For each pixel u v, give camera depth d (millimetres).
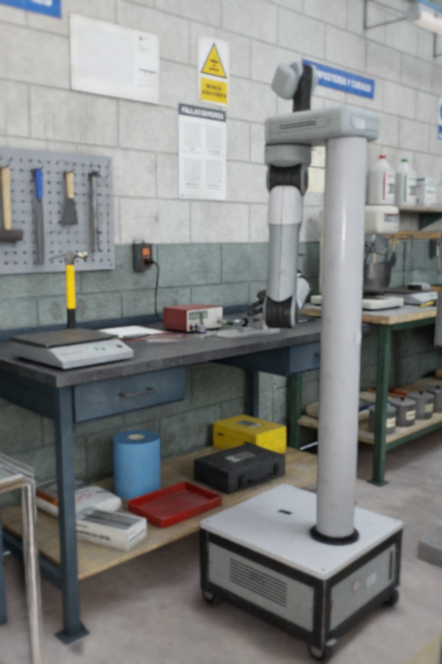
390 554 2096
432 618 2102
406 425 3459
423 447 3814
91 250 2639
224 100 3075
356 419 1960
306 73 1922
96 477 2804
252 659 1901
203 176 3035
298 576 1872
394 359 4429
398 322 3142
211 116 3029
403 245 4346
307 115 1833
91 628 2051
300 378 3582
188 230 3013
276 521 2145
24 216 2420
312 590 1847
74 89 2519
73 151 2553
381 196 3778
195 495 2603
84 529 2218
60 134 2505
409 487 3208
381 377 3170
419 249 4499
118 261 2759
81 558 2098
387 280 3333
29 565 1153
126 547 2150
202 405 3198
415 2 4140
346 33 3676
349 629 1943
